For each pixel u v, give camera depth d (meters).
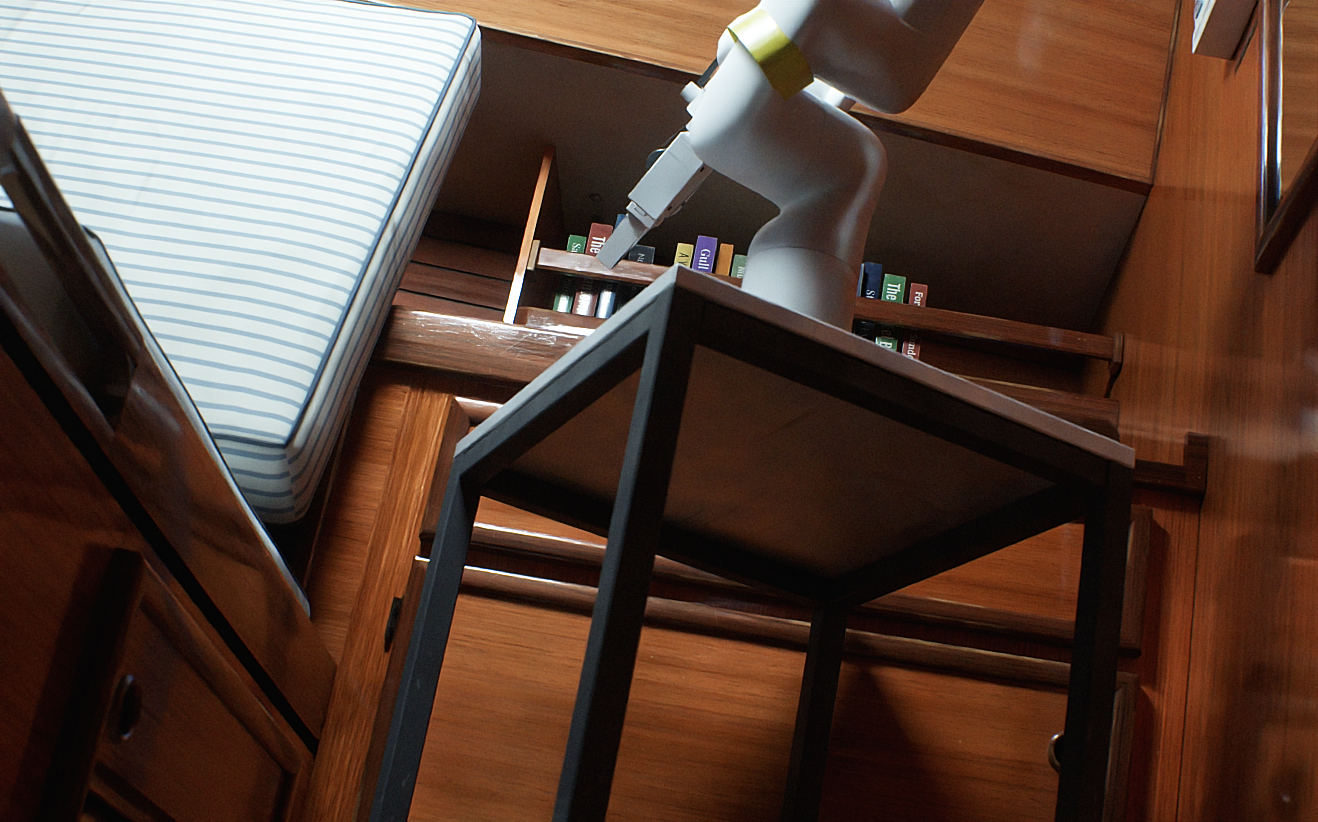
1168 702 1.683
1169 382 2.022
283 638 1.492
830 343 1.237
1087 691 1.248
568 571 1.741
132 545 1.104
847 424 1.347
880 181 1.531
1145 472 1.762
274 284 1.670
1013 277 2.617
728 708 1.671
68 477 0.987
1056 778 1.641
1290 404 1.482
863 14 1.456
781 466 1.441
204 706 1.257
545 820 1.628
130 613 1.061
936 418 1.260
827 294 1.458
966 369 2.710
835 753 1.653
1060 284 2.610
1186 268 2.020
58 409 0.959
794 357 1.222
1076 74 2.314
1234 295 1.755
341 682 1.695
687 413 1.380
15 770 0.964
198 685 1.237
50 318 1.018
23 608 0.948
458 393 1.819
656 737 1.660
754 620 1.699
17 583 0.936
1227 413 1.710
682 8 2.288
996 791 1.637
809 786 1.584
